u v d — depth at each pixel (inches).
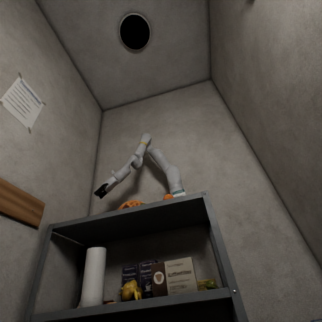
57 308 39.52
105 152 75.10
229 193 51.61
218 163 58.24
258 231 44.27
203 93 81.12
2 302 29.71
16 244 34.20
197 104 77.79
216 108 73.32
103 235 46.97
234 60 54.63
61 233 43.04
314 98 28.38
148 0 62.13
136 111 86.26
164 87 87.17
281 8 30.60
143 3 62.61
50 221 43.39
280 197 47.15
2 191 33.27
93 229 43.09
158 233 50.22
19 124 41.42
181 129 71.49
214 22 63.41
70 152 57.94
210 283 30.03
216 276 41.23
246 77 49.57
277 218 44.84
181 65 79.99
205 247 45.22
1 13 44.14
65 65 68.14
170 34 70.50
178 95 85.07
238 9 44.84
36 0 59.41
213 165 58.28
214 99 76.84
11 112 40.07
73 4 61.04
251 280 39.23
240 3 43.22
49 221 43.10
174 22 67.65
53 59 61.28
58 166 50.82
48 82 55.59
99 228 42.98
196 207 39.18
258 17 37.56
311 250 39.21
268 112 42.79
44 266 38.88
